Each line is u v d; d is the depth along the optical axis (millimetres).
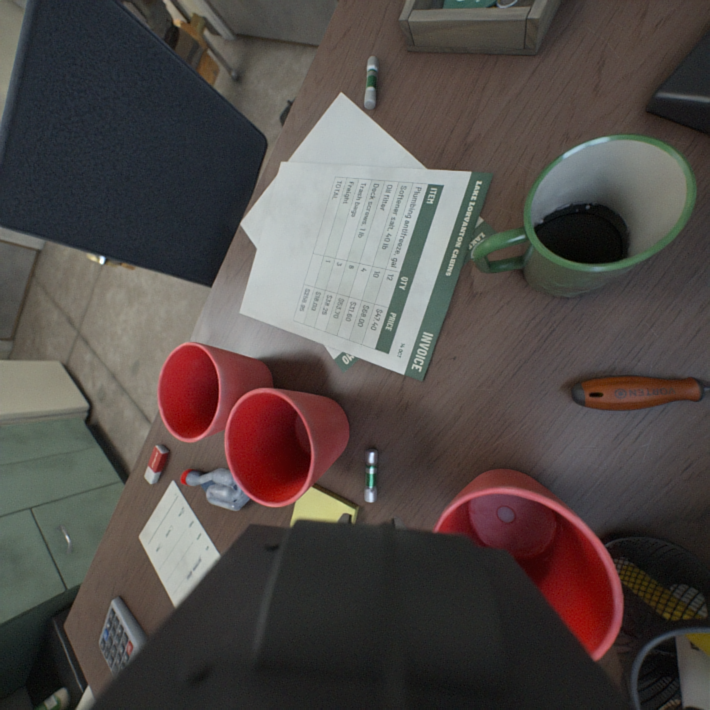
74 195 527
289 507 373
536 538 251
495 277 282
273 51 1440
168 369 347
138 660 68
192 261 731
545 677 71
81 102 494
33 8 431
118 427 1866
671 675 203
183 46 1259
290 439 358
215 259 777
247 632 78
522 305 271
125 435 1828
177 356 343
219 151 687
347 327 347
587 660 76
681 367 222
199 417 365
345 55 369
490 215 287
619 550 217
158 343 1727
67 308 2245
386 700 56
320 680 66
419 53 326
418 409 309
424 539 91
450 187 303
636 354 234
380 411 327
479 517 271
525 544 254
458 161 303
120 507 534
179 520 461
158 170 614
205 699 61
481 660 67
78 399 1945
